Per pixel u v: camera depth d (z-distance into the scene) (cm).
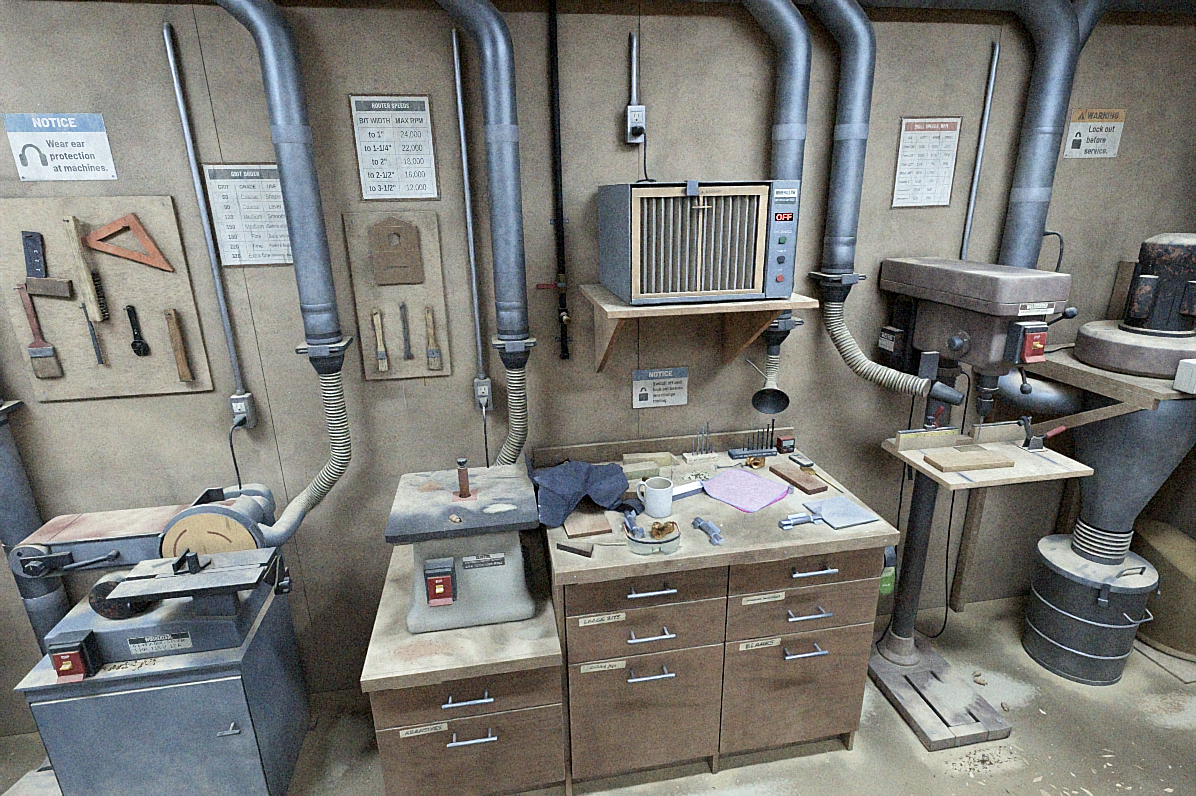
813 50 194.4
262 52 159.6
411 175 185.2
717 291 163.9
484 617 177.1
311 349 179.6
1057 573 228.8
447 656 166.8
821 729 197.7
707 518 182.9
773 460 221.2
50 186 170.9
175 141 172.7
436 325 198.9
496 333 204.3
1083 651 227.7
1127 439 203.4
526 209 194.1
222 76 170.0
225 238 181.8
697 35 187.4
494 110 172.2
